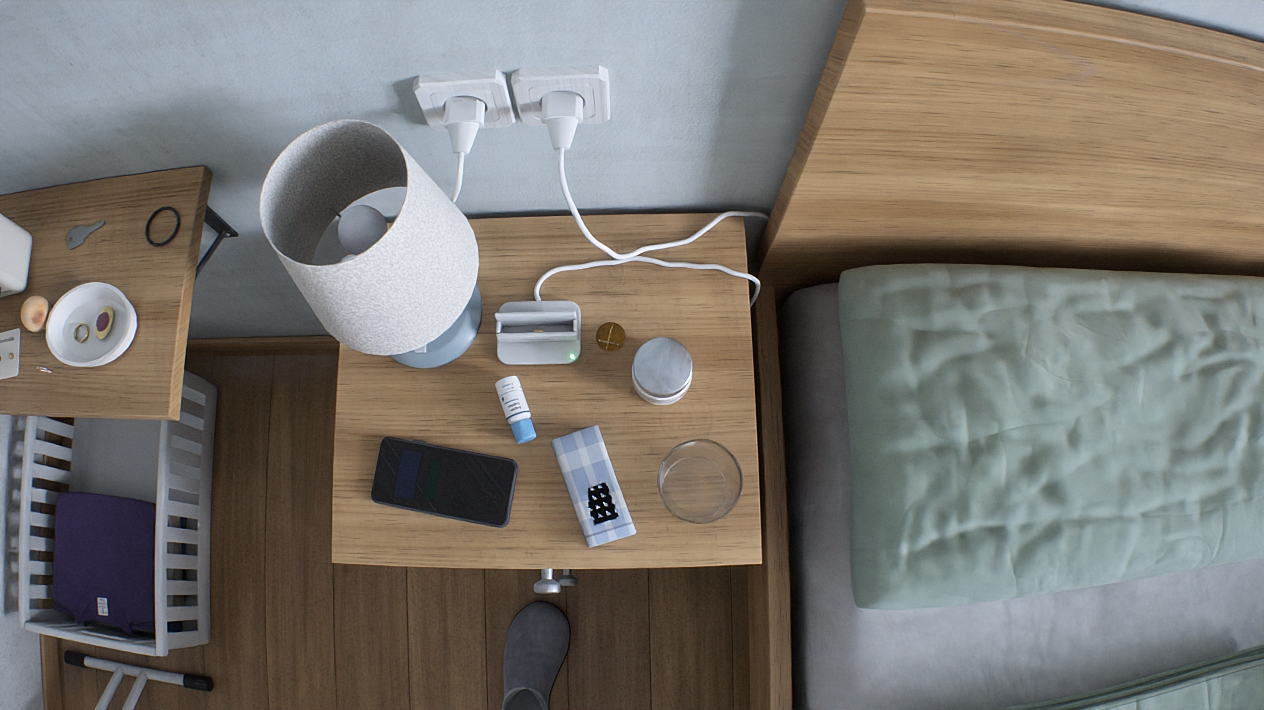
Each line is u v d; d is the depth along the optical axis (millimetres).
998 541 769
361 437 854
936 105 628
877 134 680
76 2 483
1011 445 787
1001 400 799
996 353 820
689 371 822
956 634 862
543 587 868
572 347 873
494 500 829
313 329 1372
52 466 1354
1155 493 775
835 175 759
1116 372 815
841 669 866
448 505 827
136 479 1381
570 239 914
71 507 1220
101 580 1199
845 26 559
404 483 832
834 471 927
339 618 1328
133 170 760
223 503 1378
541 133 763
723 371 875
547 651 1265
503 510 826
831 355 960
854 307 871
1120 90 579
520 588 1349
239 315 1279
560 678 1308
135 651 1111
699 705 1297
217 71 611
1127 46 518
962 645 857
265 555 1355
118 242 744
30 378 704
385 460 838
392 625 1328
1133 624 856
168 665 1291
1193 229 859
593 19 593
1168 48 514
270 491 1386
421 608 1337
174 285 731
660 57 645
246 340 1401
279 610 1329
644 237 915
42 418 1251
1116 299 842
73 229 747
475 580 1352
